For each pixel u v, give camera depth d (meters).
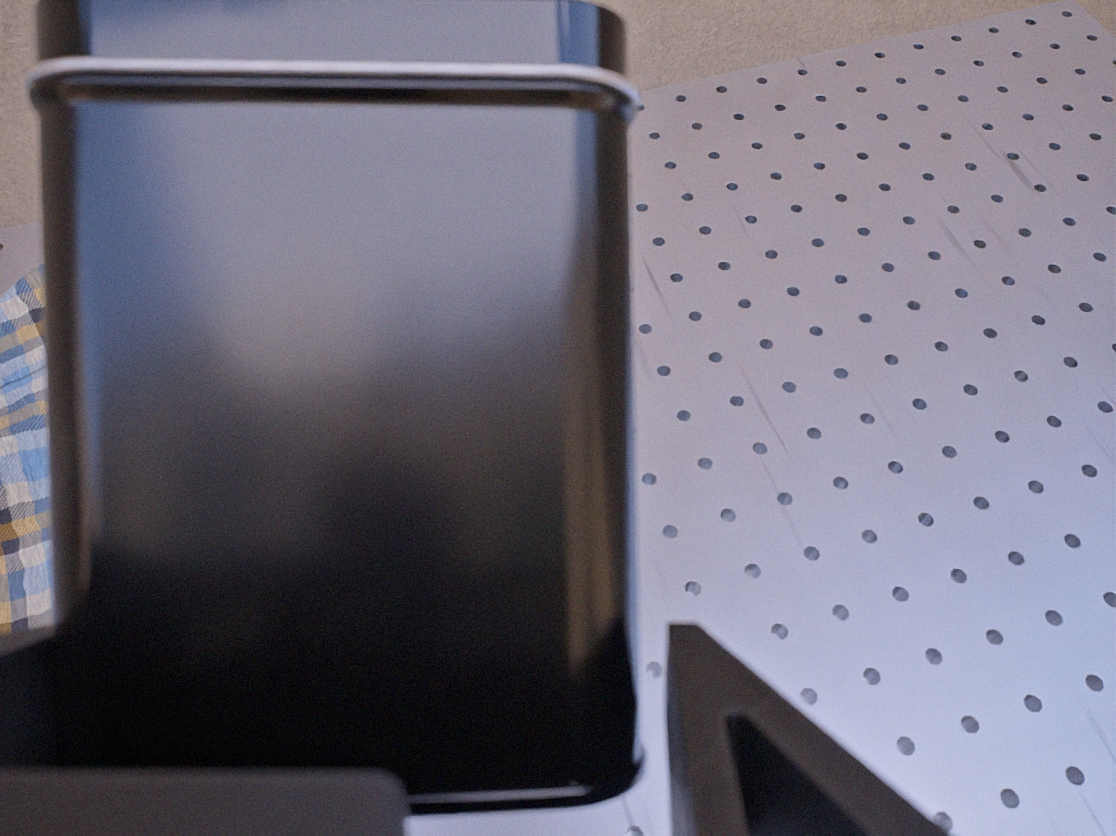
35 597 0.336
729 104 0.490
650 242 0.434
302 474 0.103
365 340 0.104
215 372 0.102
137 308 0.101
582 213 0.106
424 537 0.105
